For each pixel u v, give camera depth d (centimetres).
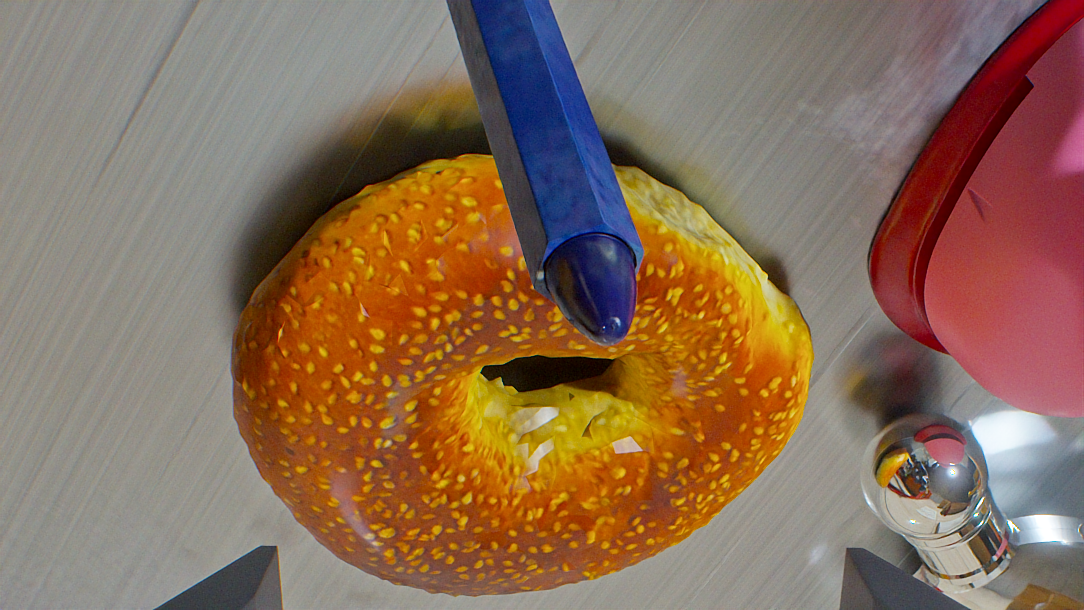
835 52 35.8
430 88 34.1
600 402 38.5
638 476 38.6
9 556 38.8
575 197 24.3
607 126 35.7
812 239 38.8
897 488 41.2
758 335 37.7
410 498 36.6
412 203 33.7
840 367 41.3
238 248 35.4
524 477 37.9
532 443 38.1
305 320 34.0
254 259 35.6
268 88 33.2
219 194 34.4
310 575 41.5
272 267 35.8
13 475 37.5
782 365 38.3
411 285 33.6
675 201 36.3
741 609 45.7
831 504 44.1
